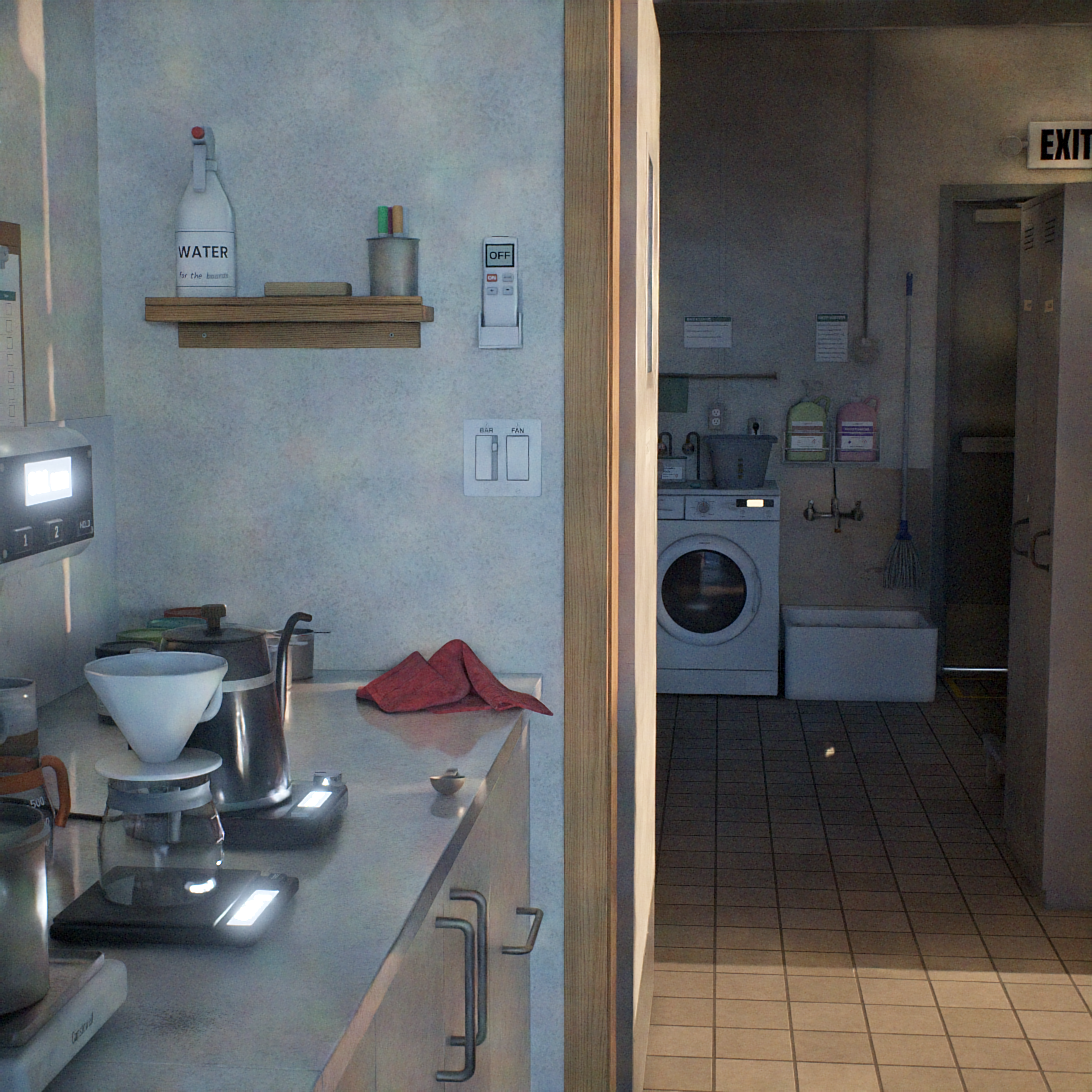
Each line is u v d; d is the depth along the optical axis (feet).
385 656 8.440
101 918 4.514
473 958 5.625
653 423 11.238
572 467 8.189
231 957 4.428
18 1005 3.663
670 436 24.401
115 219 8.335
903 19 23.038
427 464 8.314
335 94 8.163
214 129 8.239
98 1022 3.839
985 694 23.130
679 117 24.036
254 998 4.147
